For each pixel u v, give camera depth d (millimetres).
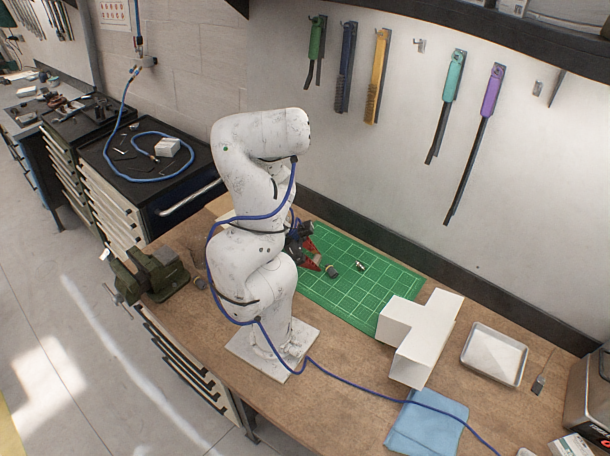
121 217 1413
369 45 862
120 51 1827
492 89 694
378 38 808
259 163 740
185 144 1528
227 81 1398
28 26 2425
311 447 717
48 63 2637
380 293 1075
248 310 656
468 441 716
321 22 878
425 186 988
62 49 2232
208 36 1323
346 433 744
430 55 778
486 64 702
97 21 1840
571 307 840
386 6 575
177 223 1424
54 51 2378
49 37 2305
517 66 656
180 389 1619
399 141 966
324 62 975
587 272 764
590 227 711
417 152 948
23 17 2386
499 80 675
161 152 1456
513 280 942
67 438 1307
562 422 722
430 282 1122
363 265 1137
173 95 1694
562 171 703
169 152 1450
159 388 1603
